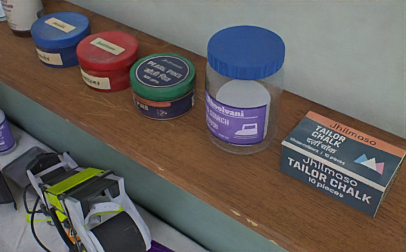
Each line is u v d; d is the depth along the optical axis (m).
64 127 1.097
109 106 0.571
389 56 0.475
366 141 0.452
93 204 0.888
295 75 0.567
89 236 0.522
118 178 0.526
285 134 0.527
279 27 0.541
